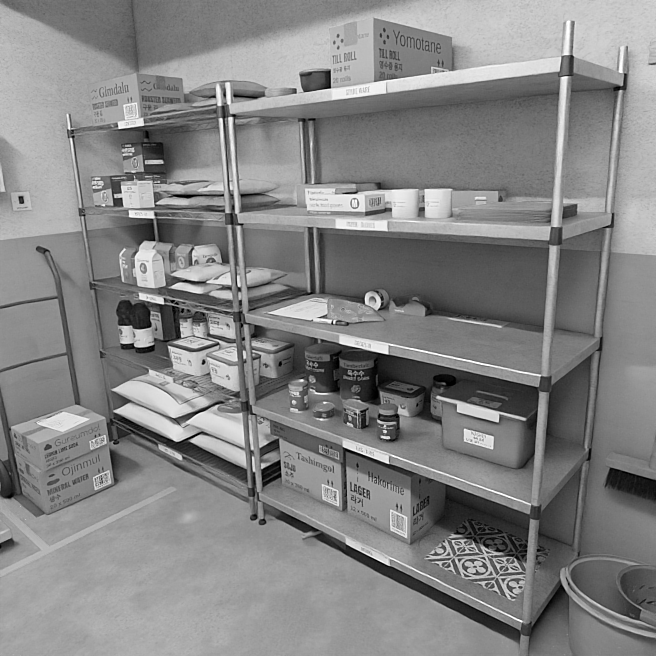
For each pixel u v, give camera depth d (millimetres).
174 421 2924
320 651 1823
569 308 1861
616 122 1611
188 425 2918
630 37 1574
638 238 1679
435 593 2054
